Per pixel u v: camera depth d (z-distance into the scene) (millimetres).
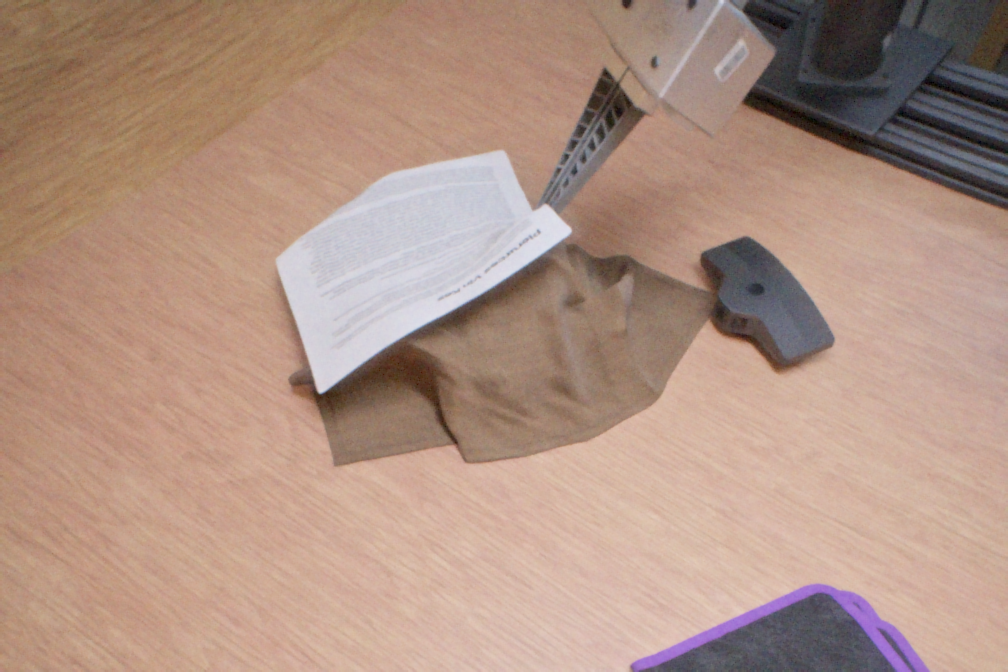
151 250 758
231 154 815
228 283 742
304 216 780
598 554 622
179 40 757
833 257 759
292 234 770
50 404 680
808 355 687
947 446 666
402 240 690
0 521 631
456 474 654
